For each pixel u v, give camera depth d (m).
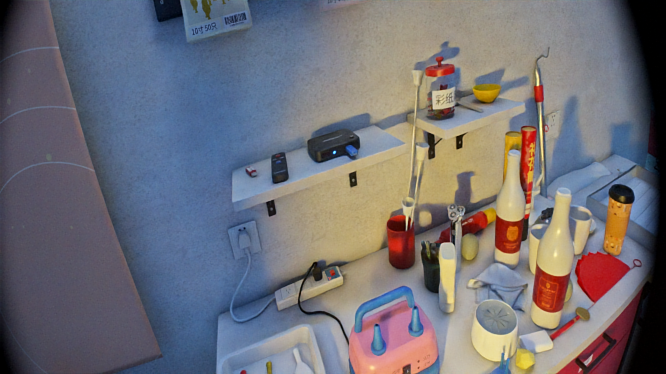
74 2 0.653
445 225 1.124
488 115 0.824
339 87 0.894
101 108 0.734
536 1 1.001
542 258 0.654
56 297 0.752
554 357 0.628
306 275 0.983
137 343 0.855
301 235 0.989
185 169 0.835
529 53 1.050
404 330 0.642
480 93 0.898
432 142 1.025
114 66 0.719
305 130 0.900
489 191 1.166
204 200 0.873
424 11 0.902
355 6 0.844
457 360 0.692
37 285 0.730
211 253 0.921
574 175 1.249
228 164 0.864
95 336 0.812
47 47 0.604
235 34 0.781
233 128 0.842
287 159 0.850
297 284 0.976
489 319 0.686
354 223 1.032
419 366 0.622
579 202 1.133
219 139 0.840
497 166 1.144
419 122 0.912
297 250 1.000
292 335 0.817
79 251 0.741
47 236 0.707
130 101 0.751
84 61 0.695
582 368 0.662
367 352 0.617
